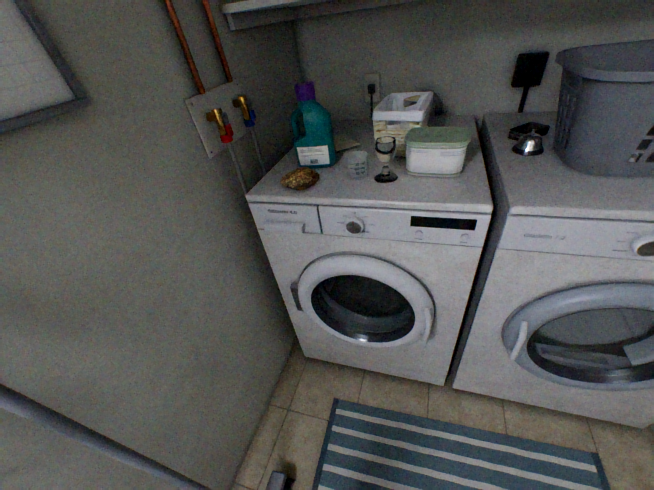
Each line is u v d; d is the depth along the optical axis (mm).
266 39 1062
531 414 1195
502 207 739
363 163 835
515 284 811
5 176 443
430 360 1187
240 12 885
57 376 534
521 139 853
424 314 913
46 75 470
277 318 1362
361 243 870
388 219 779
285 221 889
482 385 1207
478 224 715
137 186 645
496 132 1010
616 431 1118
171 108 709
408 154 810
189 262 811
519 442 1123
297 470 1142
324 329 1166
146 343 705
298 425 1267
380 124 902
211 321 923
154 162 679
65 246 526
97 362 599
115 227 608
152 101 660
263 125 1097
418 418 1228
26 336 485
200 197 828
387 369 1342
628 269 689
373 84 1288
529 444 1114
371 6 1115
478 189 739
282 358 1457
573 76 806
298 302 1121
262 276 1196
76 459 579
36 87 460
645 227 612
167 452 801
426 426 1202
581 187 692
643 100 582
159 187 698
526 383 1108
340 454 1162
